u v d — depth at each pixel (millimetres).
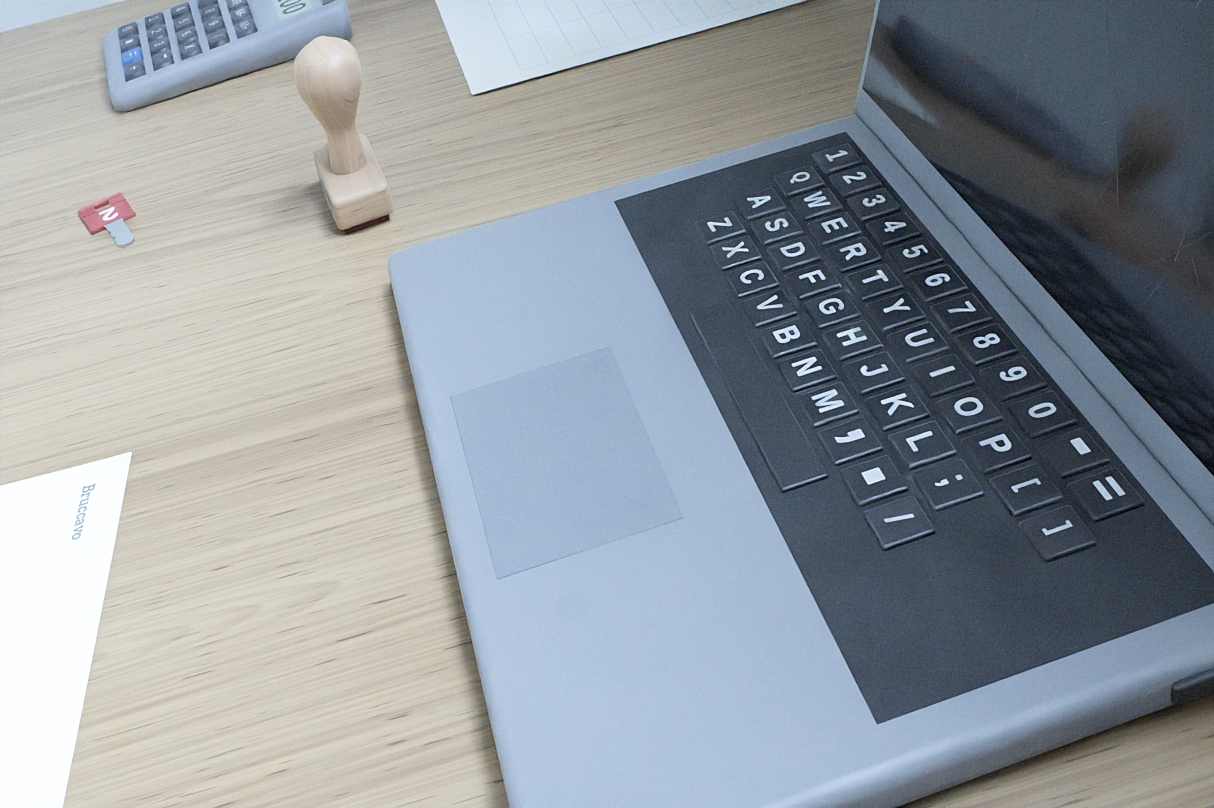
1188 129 453
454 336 591
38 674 504
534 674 443
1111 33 491
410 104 808
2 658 514
